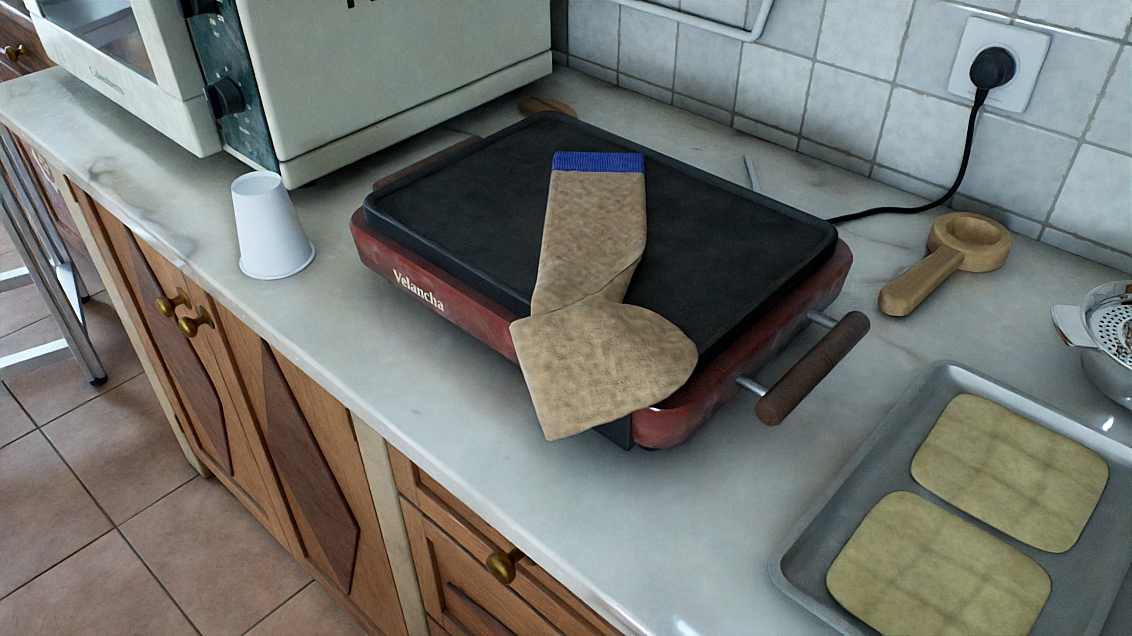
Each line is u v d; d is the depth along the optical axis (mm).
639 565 580
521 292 669
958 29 838
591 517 612
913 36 873
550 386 598
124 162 1033
